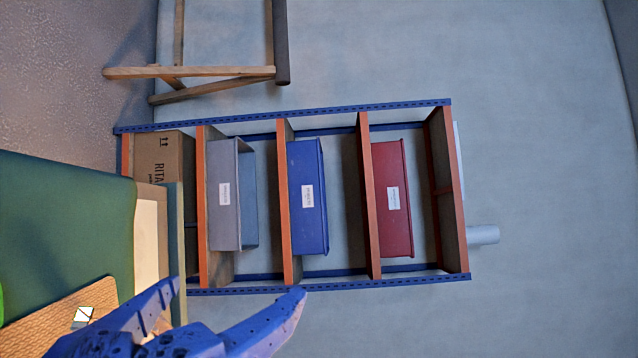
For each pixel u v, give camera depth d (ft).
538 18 7.488
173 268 2.234
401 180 5.828
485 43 7.480
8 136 3.934
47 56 4.629
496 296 6.736
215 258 6.137
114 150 6.180
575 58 7.305
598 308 6.545
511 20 7.520
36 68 4.421
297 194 5.909
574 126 7.099
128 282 1.762
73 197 1.395
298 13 7.855
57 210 1.311
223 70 6.328
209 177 6.049
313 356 6.804
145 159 6.218
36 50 4.420
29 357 1.080
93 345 0.398
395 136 7.318
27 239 1.158
